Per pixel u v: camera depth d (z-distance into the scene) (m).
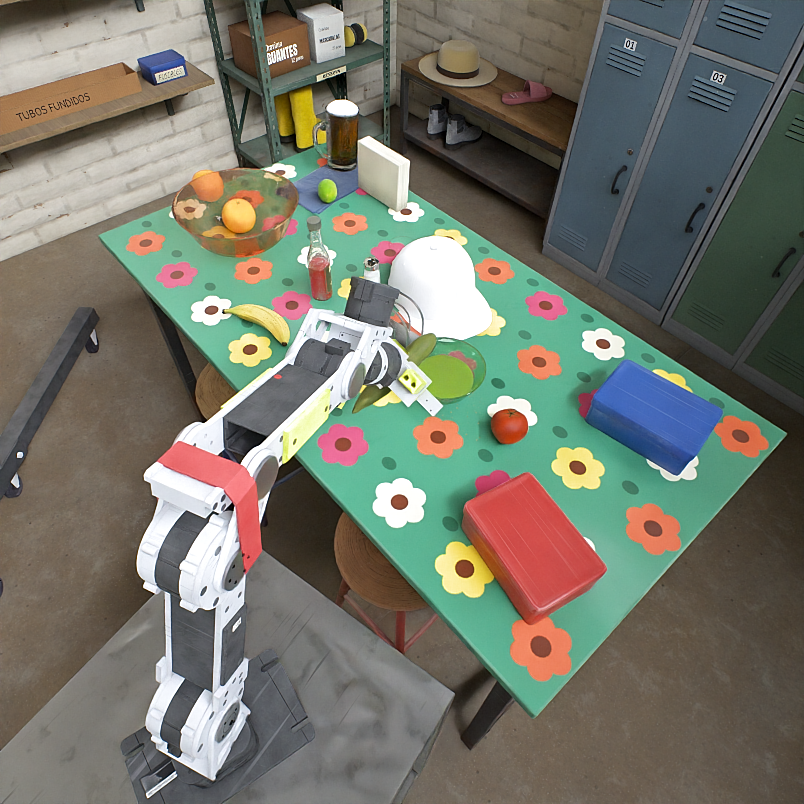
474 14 2.667
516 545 0.831
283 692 0.759
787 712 1.441
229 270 1.300
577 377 1.118
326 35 2.496
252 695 0.756
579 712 1.436
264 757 0.714
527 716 1.429
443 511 0.938
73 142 2.376
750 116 1.653
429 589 0.859
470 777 1.349
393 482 0.970
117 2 2.187
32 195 2.395
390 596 1.144
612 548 0.902
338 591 1.473
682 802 1.324
